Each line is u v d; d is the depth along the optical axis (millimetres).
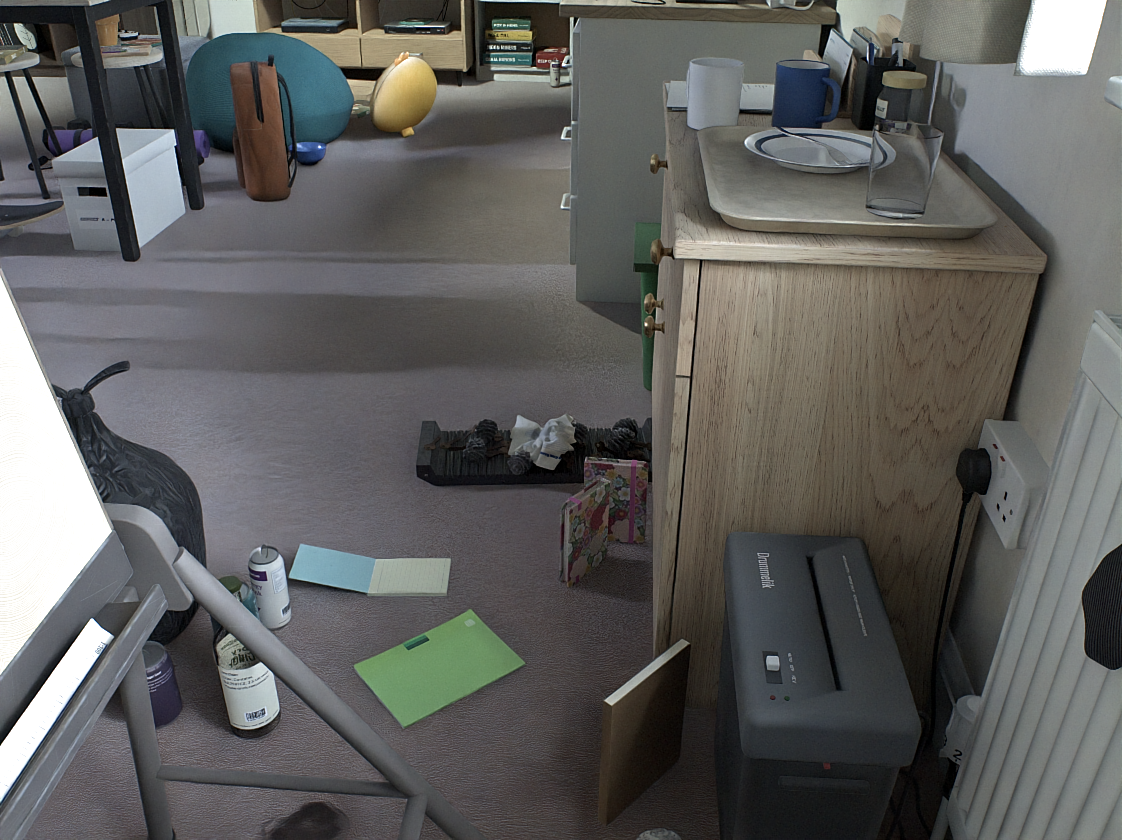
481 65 5347
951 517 1241
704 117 1497
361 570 1674
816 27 2340
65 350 2422
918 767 1337
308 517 1826
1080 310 1017
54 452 779
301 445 2046
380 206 3434
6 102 4851
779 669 1008
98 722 1386
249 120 3306
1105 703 747
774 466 1223
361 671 1473
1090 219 1002
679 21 2356
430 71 4215
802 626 1066
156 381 2284
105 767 1317
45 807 1258
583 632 1566
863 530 1260
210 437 2070
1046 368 1095
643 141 2502
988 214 1110
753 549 1184
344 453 2021
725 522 1268
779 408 1183
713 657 1381
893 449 1199
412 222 3288
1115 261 946
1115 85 878
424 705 1418
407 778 1059
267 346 2452
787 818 1027
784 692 981
